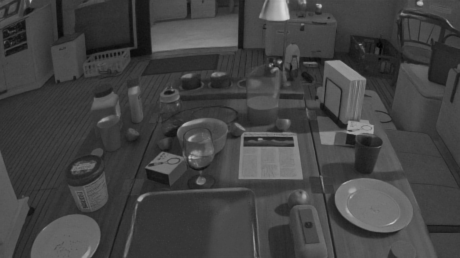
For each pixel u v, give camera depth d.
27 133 2.630
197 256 0.859
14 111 2.963
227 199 0.989
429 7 3.129
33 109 2.940
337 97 1.225
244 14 3.499
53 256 0.826
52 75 3.529
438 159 1.689
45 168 2.285
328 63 1.213
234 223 0.933
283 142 1.183
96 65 3.283
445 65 1.854
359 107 1.209
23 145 2.503
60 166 2.298
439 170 1.624
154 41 4.053
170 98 1.086
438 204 1.460
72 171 0.878
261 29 3.642
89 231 0.884
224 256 0.863
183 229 0.911
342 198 1.003
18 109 2.983
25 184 2.168
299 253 0.814
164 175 1.001
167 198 0.978
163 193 0.977
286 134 1.216
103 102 1.095
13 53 2.837
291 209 0.901
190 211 0.953
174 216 0.939
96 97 1.080
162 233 0.899
